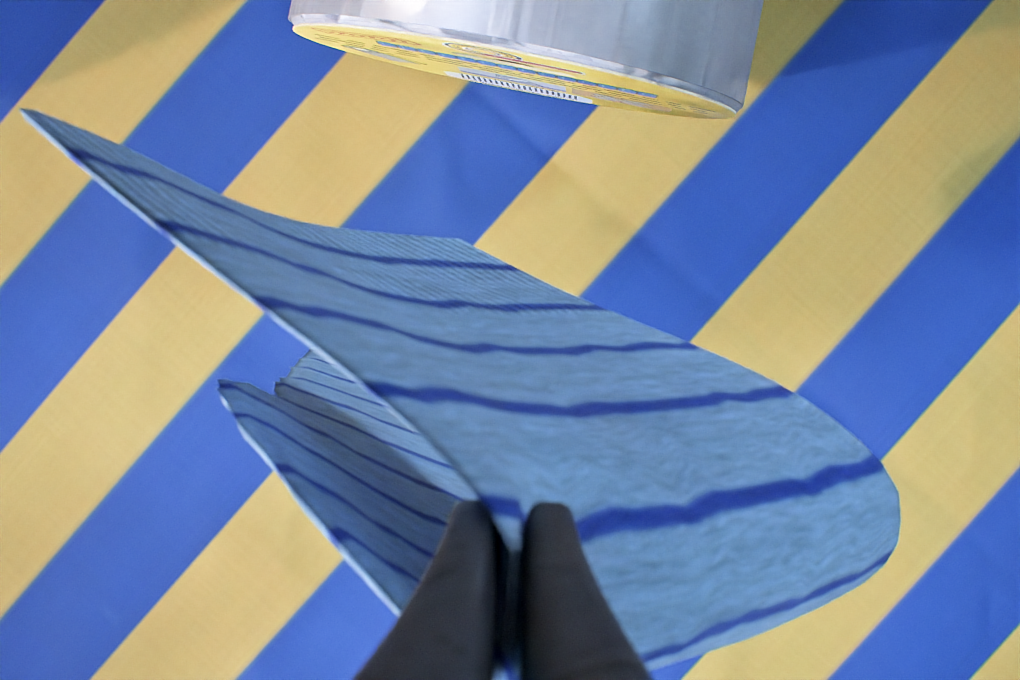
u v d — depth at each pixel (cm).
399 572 17.9
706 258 48.0
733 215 47.9
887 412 48.0
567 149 48.0
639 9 38.3
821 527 20.6
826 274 47.9
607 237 48.1
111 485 48.7
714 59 39.7
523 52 37.9
